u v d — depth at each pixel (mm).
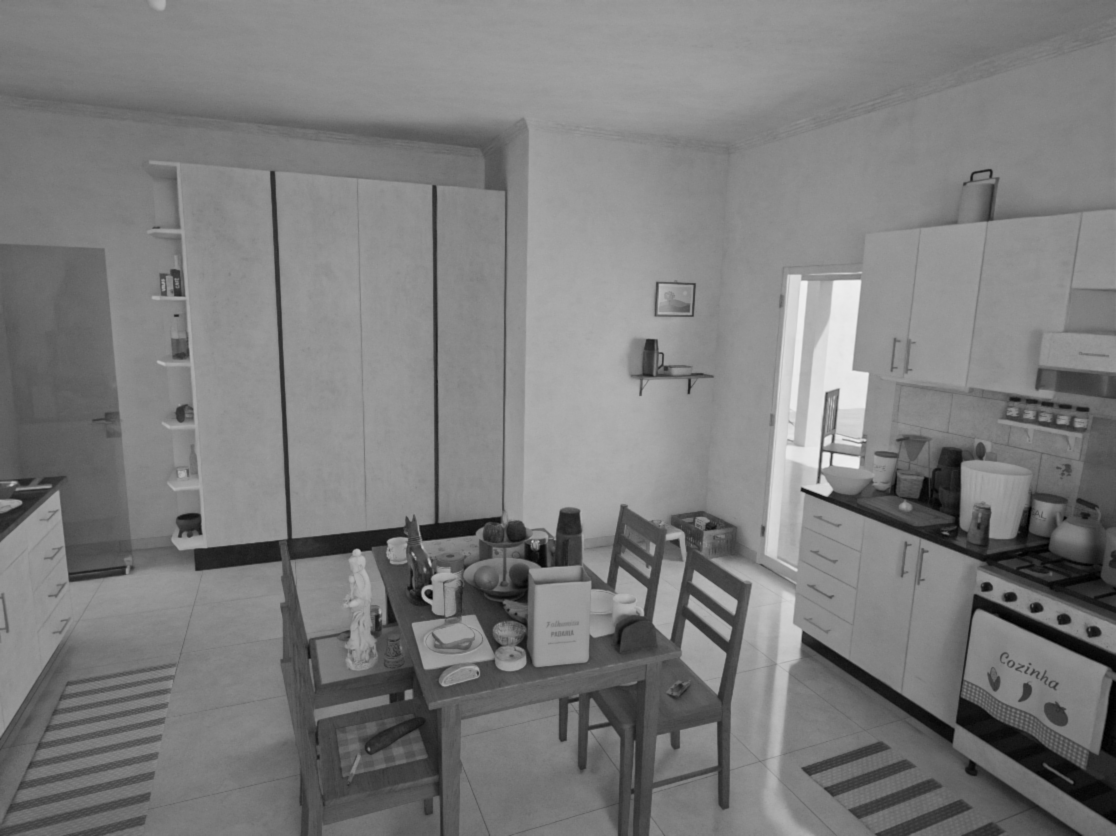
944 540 2733
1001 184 3058
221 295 4162
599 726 2636
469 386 4870
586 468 4866
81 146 4243
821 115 3971
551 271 4506
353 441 4622
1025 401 2994
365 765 1990
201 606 3921
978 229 2819
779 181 4398
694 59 3131
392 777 1944
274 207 4207
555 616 1959
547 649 1972
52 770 2560
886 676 3068
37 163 4173
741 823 2388
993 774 2522
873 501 3184
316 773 1844
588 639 1996
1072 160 2782
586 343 4695
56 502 3303
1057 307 2547
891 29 2737
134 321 4513
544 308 4532
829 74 3290
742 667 3409
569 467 4811
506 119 4273
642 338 4858
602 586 2542
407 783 1925
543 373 4610
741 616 2322
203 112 4283
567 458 4793
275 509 4502
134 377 4569
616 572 3190
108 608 3869
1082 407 2718
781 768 2676
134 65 3409
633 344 4839
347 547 4762
